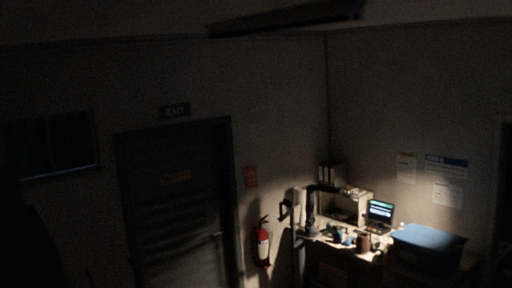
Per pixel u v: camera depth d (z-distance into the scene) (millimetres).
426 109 3535
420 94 3558
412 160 3742
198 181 3815
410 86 3627
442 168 3496
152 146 3508
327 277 4354
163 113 3404
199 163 3797
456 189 3411
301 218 4274
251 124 3942
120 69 3147
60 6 1390
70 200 3043
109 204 3230
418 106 3597
